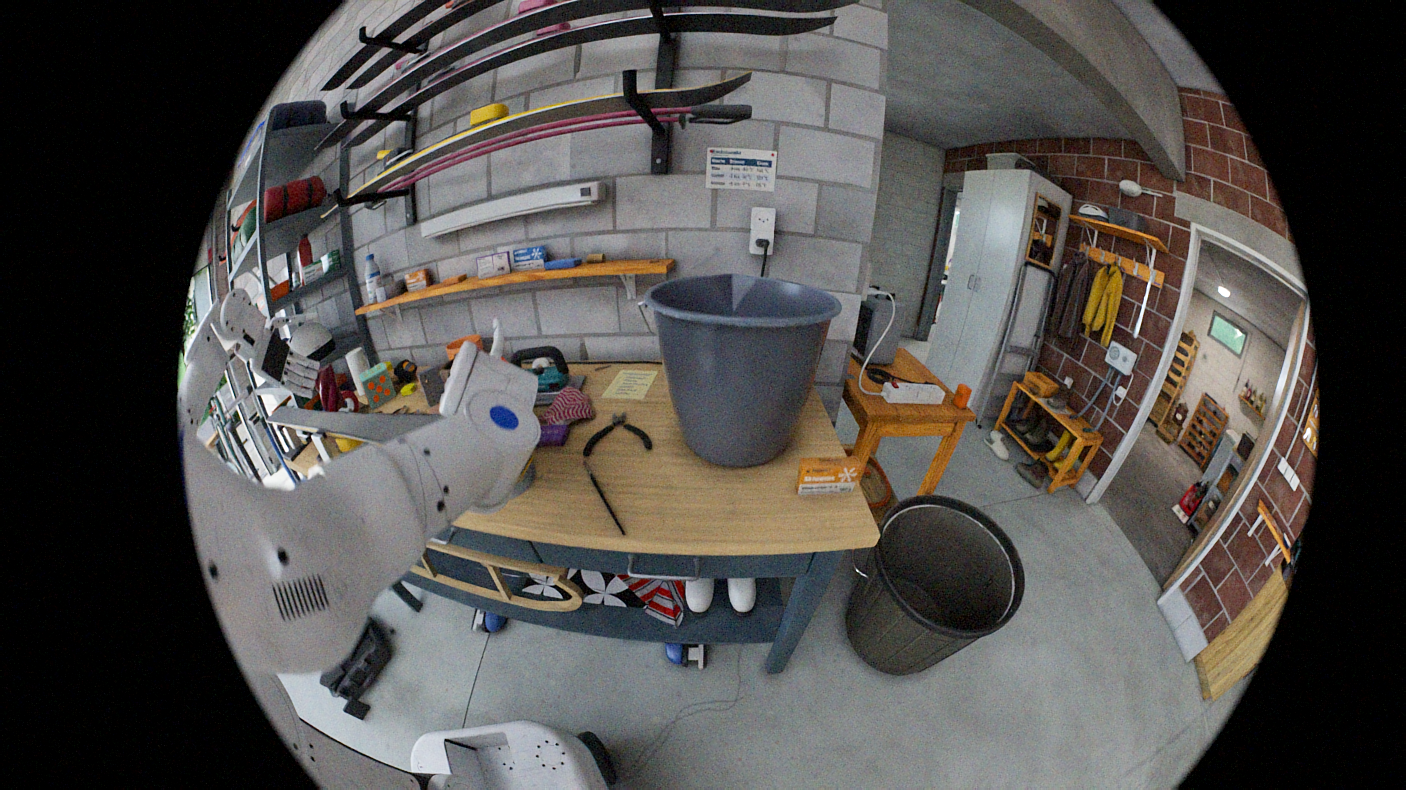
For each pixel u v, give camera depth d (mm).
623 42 470
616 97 394
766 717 787
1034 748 484
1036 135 1515
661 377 836
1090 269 1461
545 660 842
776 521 472
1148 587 854
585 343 902
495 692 676
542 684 763
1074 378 1740
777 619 912
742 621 901
